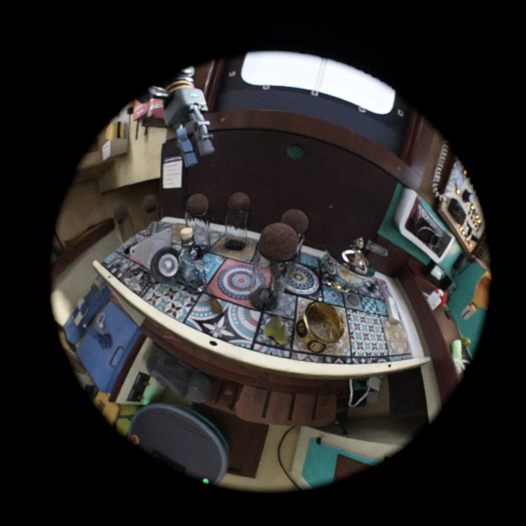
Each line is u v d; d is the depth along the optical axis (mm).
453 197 115
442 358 92
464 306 169
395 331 205
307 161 242
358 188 249
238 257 294
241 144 235
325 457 170
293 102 163
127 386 228
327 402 293
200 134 130
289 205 320
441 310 236
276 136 213
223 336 165
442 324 179
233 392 477
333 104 142
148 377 381
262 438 413
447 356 82
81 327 209
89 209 306
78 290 259
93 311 314
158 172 298
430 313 177
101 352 208
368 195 251
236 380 331
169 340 364
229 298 213
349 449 144
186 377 355
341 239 343
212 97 142
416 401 120
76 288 244
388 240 304
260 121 185
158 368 330
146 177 308
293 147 242
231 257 289
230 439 374
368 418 397
